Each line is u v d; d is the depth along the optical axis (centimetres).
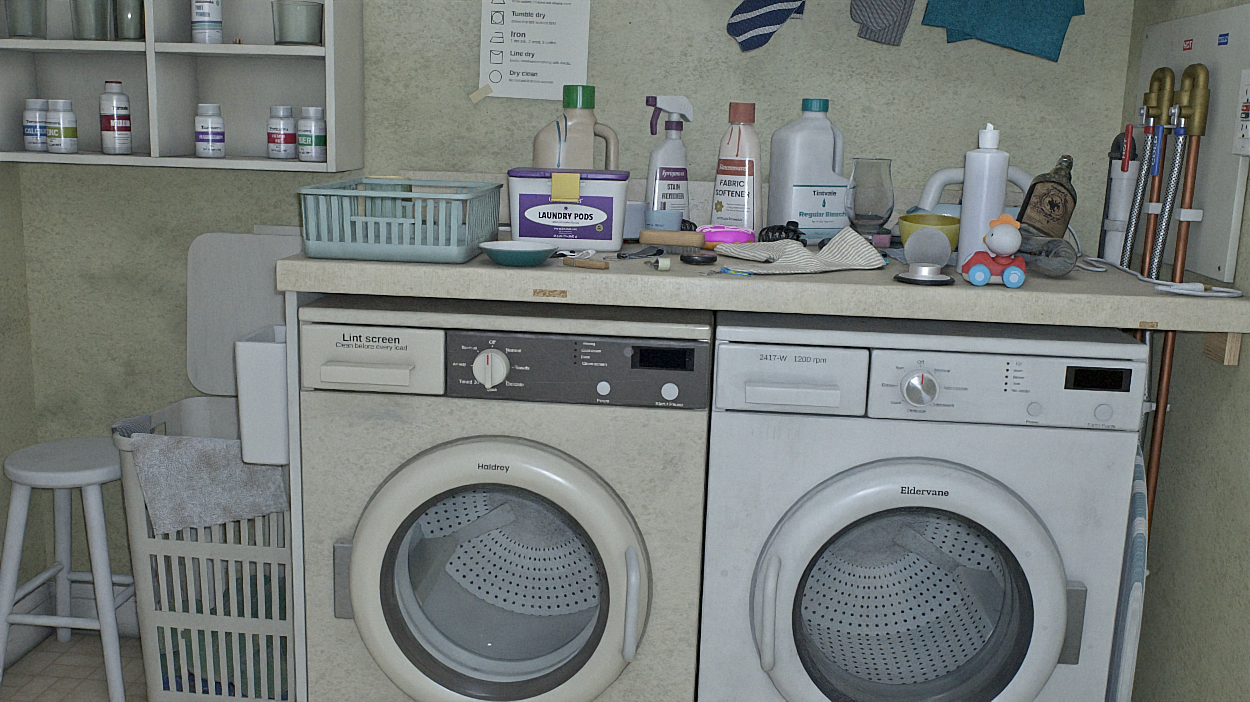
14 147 220.9
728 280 159.7
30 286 236.0
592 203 183.6
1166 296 156.7
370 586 170.4
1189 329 156.0
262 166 209.2
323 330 167.7
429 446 170.3
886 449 165.0
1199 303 155.2
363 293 164.0
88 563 247.2
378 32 220.6
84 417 240.7
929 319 174.3
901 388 161.6
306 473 172.6
